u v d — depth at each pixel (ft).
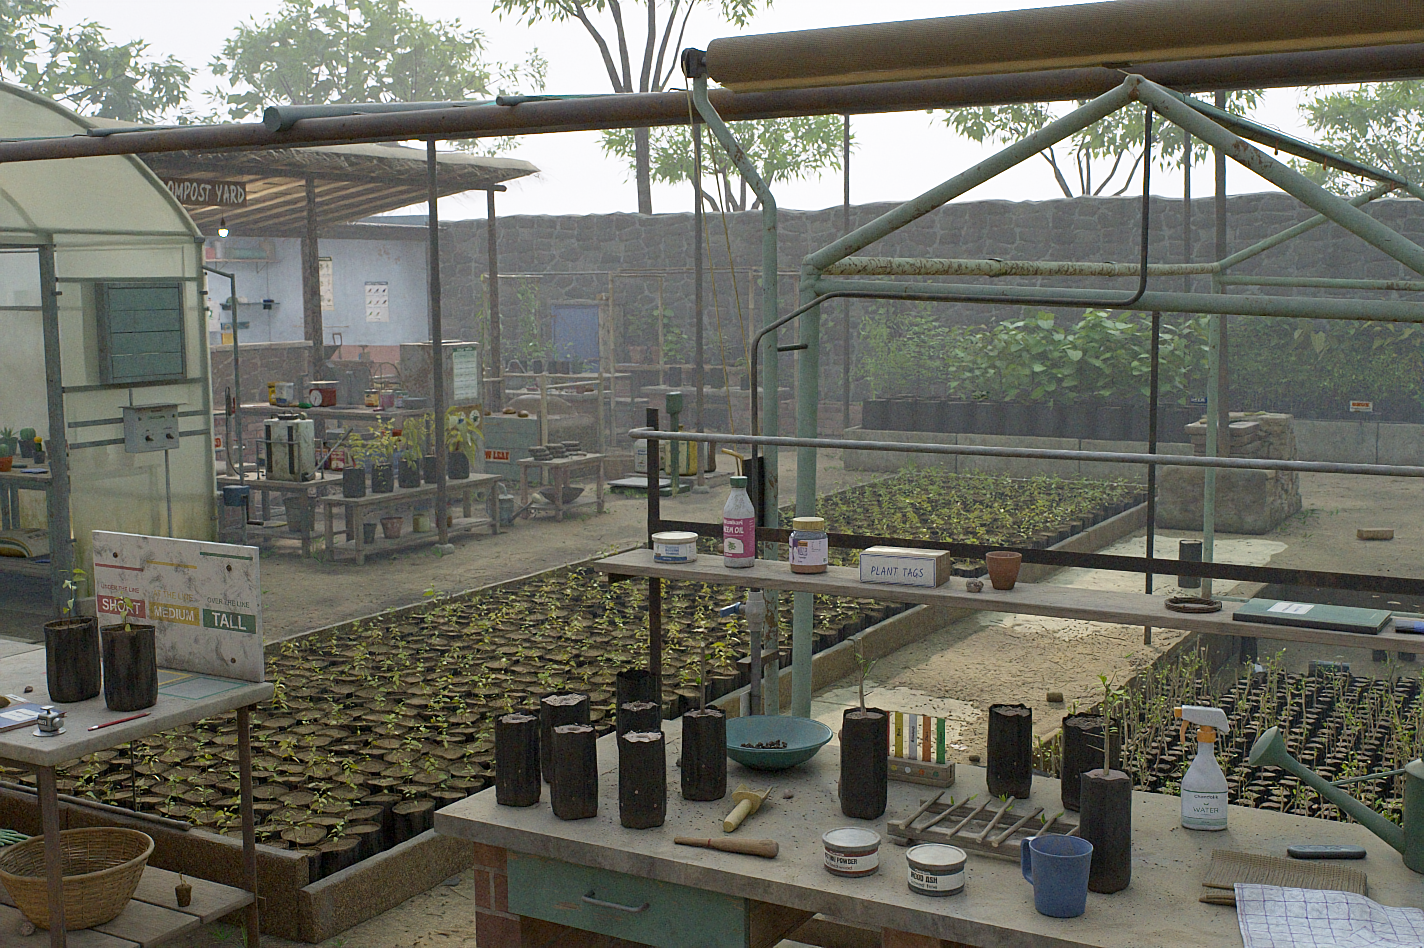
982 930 8.303
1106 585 30.967
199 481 29.829
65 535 27.402
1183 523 37.577
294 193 47.744
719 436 11.150
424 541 37.059
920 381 61.267
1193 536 36.629
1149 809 10.017
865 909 8.633
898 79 13.287
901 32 12.725
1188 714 9.587
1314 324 53.956
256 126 18.882
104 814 15.806
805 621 14.696
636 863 9.356
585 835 9.642
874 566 10.519
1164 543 35.772
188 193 40.179
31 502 32.961
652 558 11.544
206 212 48.946
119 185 27.921
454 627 24.842
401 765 17.676
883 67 12.948
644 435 11.452
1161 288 56.360
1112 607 9.701
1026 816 9.456
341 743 18.636
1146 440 45.711
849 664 24.165
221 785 17.062
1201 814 9.601
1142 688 23.404
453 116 17.404
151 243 28.582
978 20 12.424
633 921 9.603
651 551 11.842
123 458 28.285
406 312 73.482
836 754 11.229
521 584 28.346
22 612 29.295
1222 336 37.180
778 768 10.781
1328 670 26.851
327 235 67.042
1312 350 52.060
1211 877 8.672
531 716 10.266
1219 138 12.548
